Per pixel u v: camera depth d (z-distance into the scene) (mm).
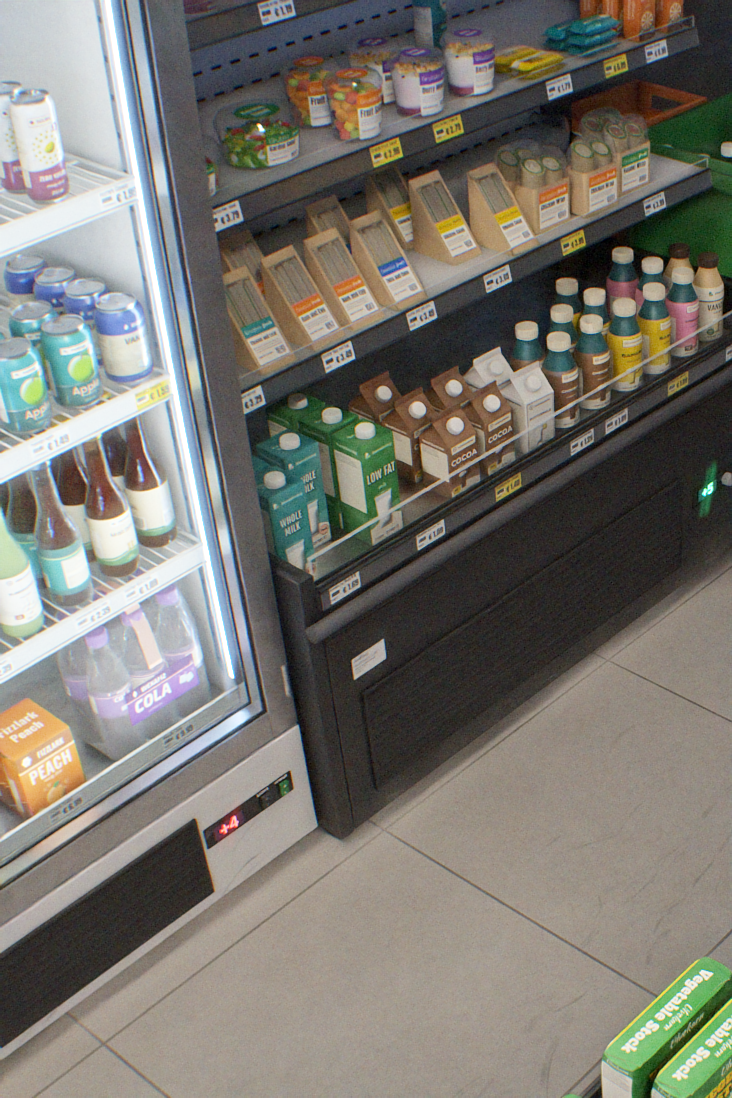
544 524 2737
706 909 2568
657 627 3164
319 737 2484
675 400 2897
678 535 3110
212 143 2355
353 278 2450
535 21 2875
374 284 2497
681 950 2497
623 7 2752
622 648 3109
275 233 2737
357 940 2496
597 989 2430
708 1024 807
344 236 2558
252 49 2552
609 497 2868
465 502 2531
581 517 2821
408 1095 2262
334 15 2662
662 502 3019
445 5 2632
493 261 2648
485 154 3050
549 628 2869
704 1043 798
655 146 3162
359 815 2631
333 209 2555
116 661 2262
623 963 2473
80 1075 2265
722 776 2822
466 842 2677
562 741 2887
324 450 2499
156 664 2310
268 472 2372
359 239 2468
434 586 2556
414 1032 2354
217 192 2196
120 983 2407
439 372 3018
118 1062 2287
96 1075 2266
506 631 2763
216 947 2474
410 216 2693
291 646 2395
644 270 3024
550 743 2882
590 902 2575
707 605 3226
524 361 2809
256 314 2335
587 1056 2328
